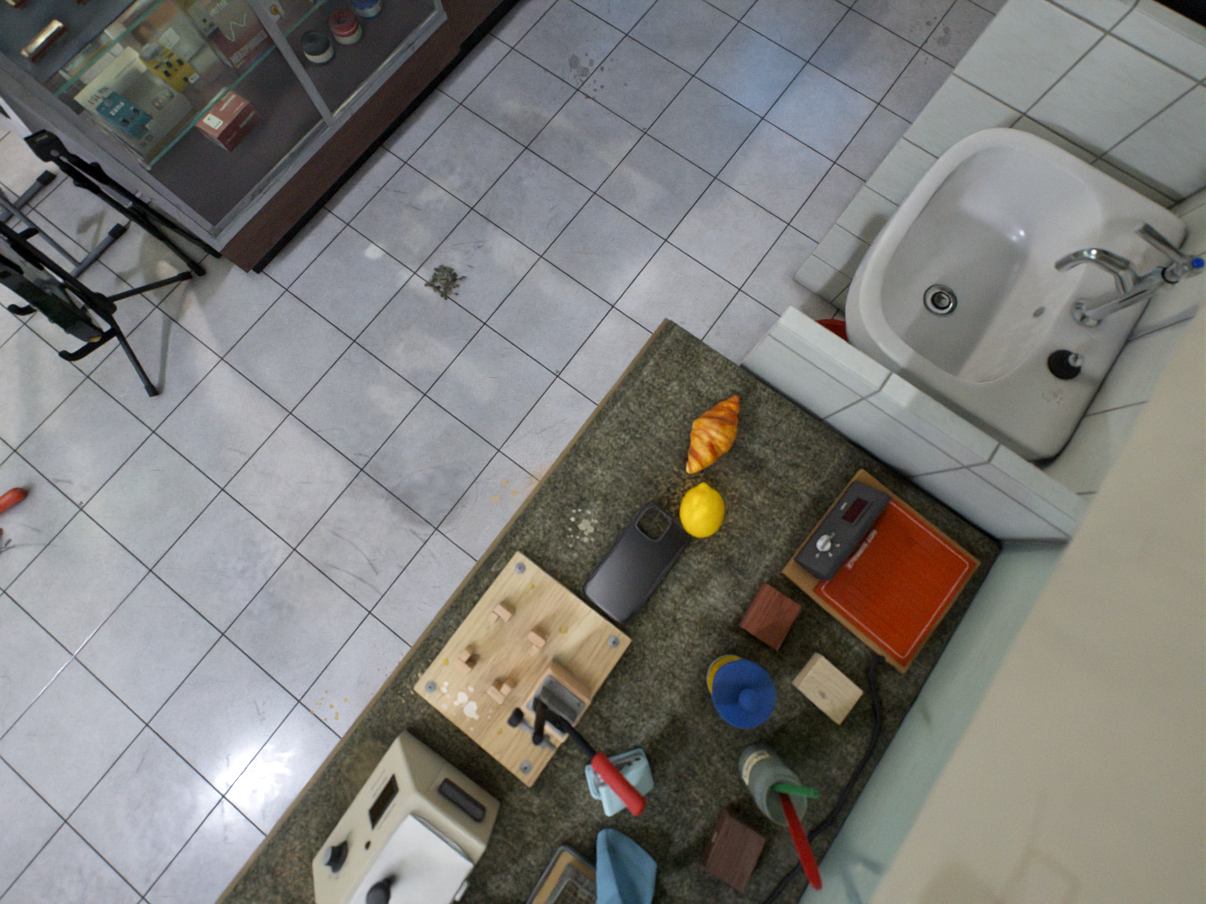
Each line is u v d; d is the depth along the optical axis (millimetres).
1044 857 167
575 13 1888
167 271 1683
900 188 1182
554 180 1751
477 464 1560
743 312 1658
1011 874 172
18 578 1493
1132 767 162
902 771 638
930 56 1853
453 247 1702
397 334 1642
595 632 691
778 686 694
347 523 1525
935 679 687
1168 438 228
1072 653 203
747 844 638
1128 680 179
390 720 686
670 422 766
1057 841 167
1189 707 159
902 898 200
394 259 1693
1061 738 186
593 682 678
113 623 1469
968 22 1882
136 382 1609
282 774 1393
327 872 594
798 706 690
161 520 1526
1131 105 818
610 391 779
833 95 1820
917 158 1101
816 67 1845
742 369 783
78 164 1301
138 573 1496
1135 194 819
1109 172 909
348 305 1661
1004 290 929
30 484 1546
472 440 1575
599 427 764
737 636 707
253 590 1487
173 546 1511
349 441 1574
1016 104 912
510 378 1614
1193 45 726
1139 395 683
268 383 1609
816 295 1670
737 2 1898
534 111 1805
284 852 655
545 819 663
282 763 1399
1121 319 778
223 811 1376
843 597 704
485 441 1574
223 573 1497
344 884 565
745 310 1660
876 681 696
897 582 708
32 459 1561
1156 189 888
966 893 181
